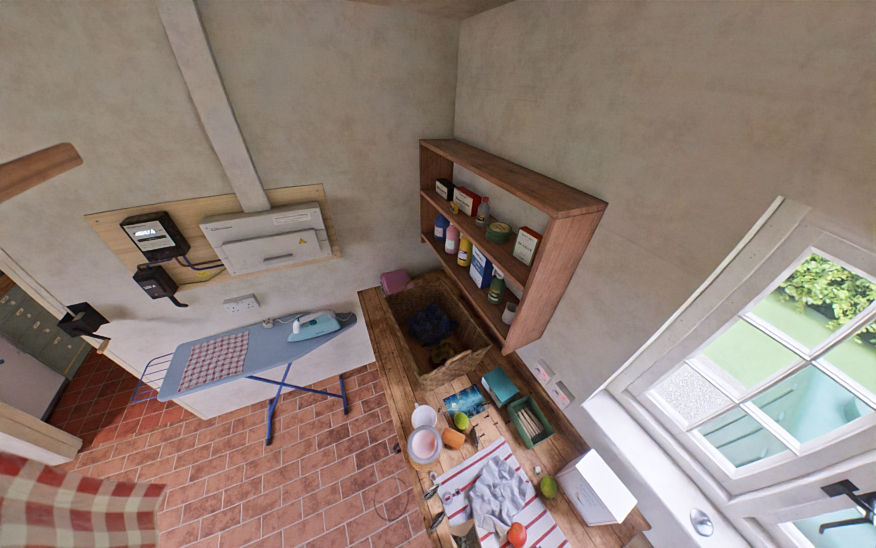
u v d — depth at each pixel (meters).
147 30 0.598
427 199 1.250
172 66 0.671
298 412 1.733
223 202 0.948
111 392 1.672
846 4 0.216
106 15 0.536
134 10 0.560
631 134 0.520
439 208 1.135
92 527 0.145
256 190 0.952
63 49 0.526
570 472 0.746
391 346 1.247
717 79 0.368
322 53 0.826
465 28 0.929
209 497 1.288
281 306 1.375
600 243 0.657
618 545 0.684
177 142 0.784
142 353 1.147
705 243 0.447
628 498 0.642
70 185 0.696
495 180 0.705
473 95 1.000
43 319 1.581
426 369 1.148
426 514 0.740
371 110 1.007
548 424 0.930
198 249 1.001
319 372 1.878
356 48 0.860
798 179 0.315
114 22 0.552
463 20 0.926
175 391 0.993
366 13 0.810
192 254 1.001
